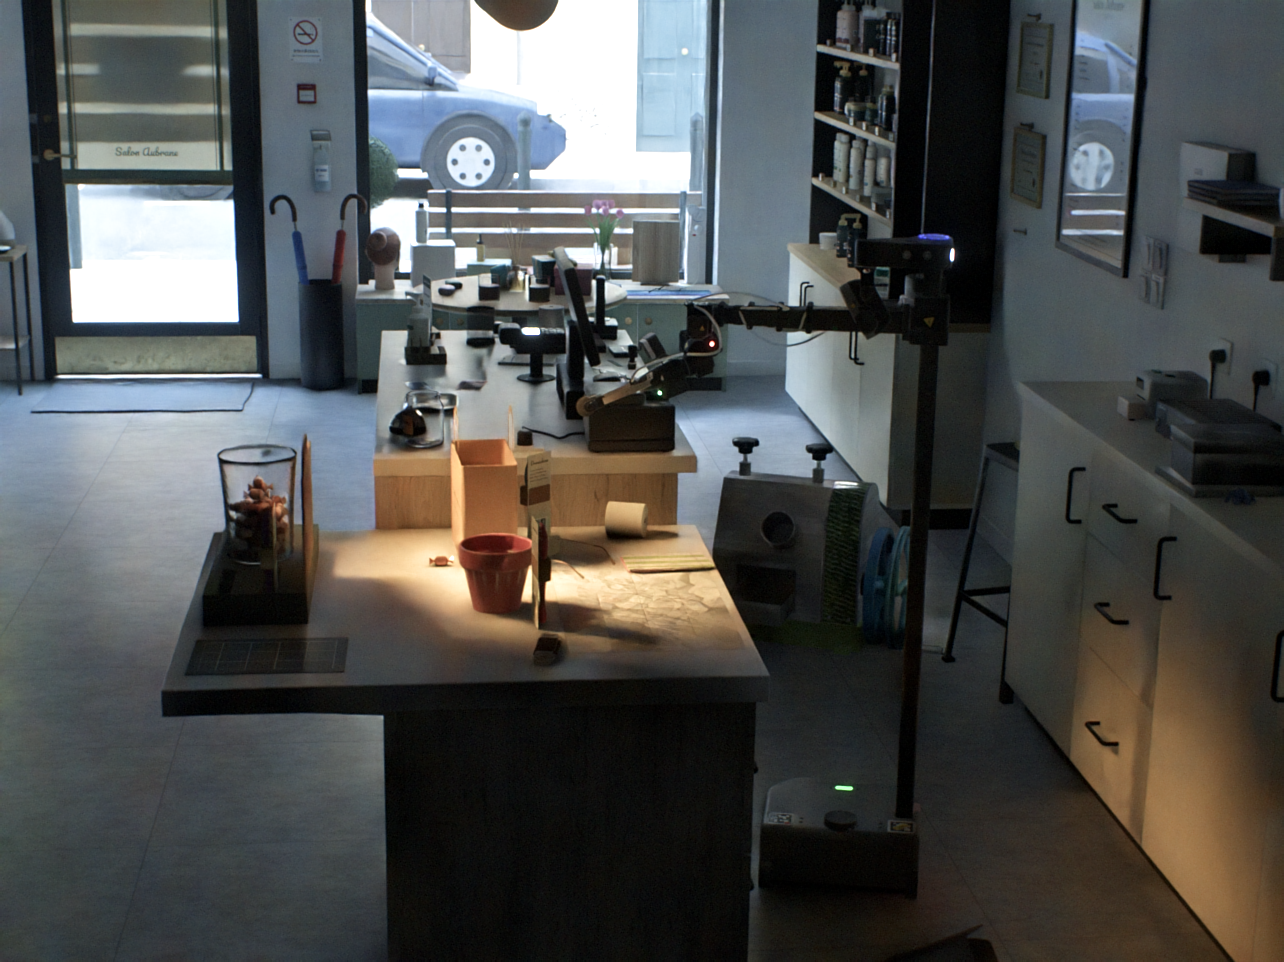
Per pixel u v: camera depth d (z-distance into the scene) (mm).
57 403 8862
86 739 5134
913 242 3975
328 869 4433
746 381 9627
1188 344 5207
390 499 4325
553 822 3545
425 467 4322
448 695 3444
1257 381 4698
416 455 4340
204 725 5241
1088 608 4742
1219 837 3982
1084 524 4762
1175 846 4215
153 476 7695
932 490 7122
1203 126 5089
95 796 4791
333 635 3665
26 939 4096
